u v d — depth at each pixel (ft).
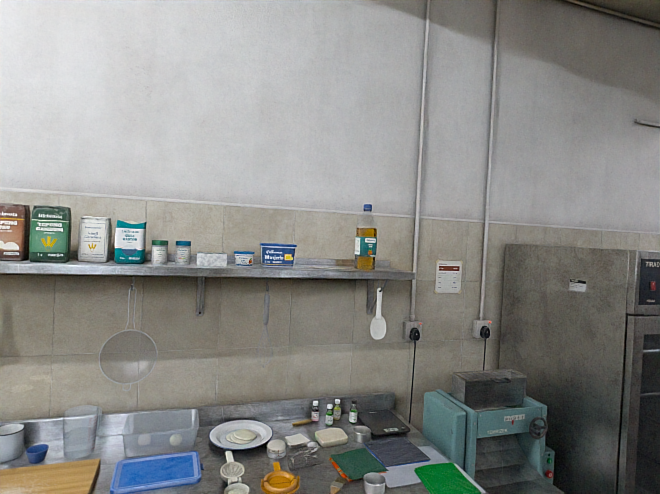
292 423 5.870
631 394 5.116
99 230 4.940
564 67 7.627
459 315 7.058
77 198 5.260
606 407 5.364
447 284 6.963
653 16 8.008
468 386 5.710
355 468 4.825
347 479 4.630
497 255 7.263
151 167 5.531
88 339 5.342
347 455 5.083
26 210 4.691
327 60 6.237
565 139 7.682
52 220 4.664
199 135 5.707
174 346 5.665
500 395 5.901
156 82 5.521
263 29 5.933
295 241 6.144
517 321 6.860
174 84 5.590
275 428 5.772
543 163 7.540
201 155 5.722
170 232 5.609
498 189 7.254
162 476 4.476
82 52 5.248
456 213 7.005
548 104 7.538
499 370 6.226
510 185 7.330
